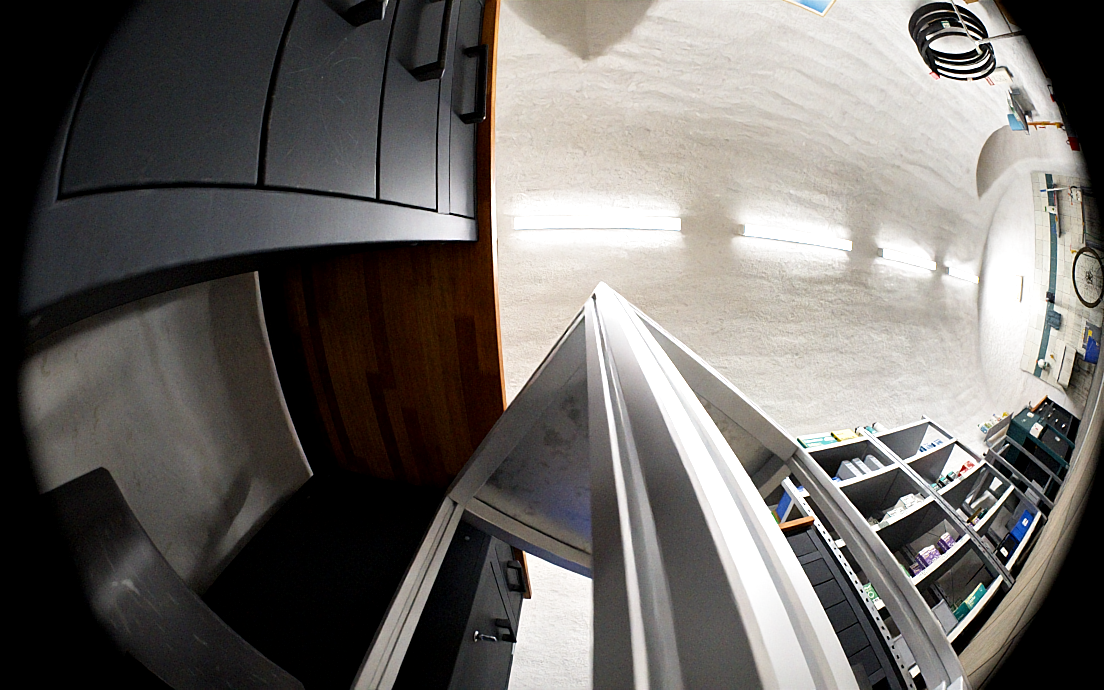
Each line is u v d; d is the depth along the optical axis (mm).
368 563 478
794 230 2158
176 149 55
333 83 156
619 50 1572
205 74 51
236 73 72
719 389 409
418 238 338
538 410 431
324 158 173
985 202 1348
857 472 1202
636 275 2325
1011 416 1122
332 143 178
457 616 402
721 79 1621
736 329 2286
